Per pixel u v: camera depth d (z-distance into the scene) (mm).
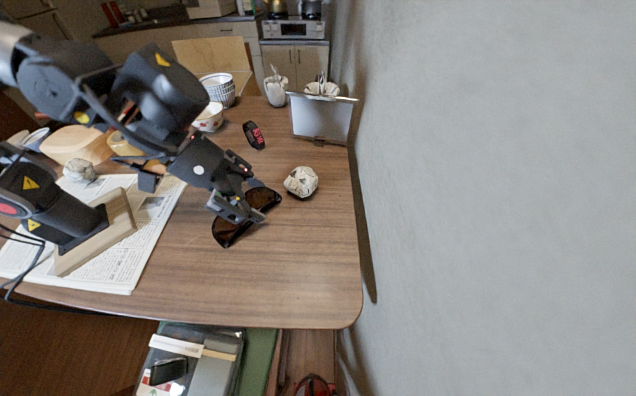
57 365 654
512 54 83
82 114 144
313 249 311
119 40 1512
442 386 125
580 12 50
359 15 448
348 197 380
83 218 279
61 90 124
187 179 230
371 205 332
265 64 1757
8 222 323
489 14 93
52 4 1115
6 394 554
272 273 286
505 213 90
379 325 266
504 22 84
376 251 296
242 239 320
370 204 338
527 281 77
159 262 291
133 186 388
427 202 163
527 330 74
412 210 189
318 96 381
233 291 268
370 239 331
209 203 233
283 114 583
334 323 246
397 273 217
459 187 124
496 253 94
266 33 1542
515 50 81
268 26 1487
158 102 161
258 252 306
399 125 223
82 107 139
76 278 265
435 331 141
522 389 71
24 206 195
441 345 132
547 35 65
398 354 200
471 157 114
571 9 53
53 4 1122
